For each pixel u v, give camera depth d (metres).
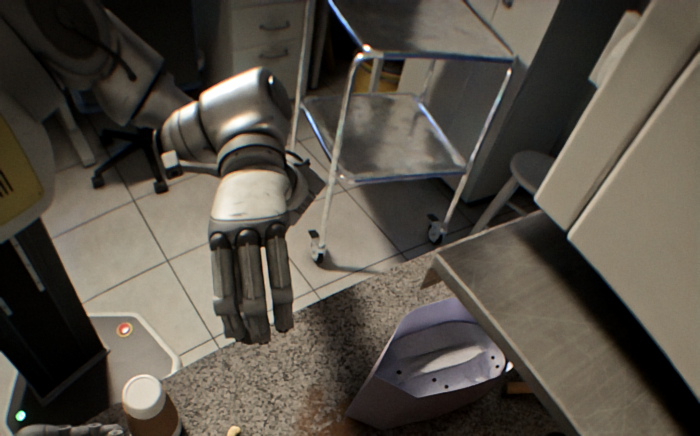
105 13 0.492
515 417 0.685
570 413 0.243
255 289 0.367
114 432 0.469
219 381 0.619
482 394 0.662
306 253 1.834
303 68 1.383
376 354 0.677
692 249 0.207
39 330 0.991
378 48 1.014
